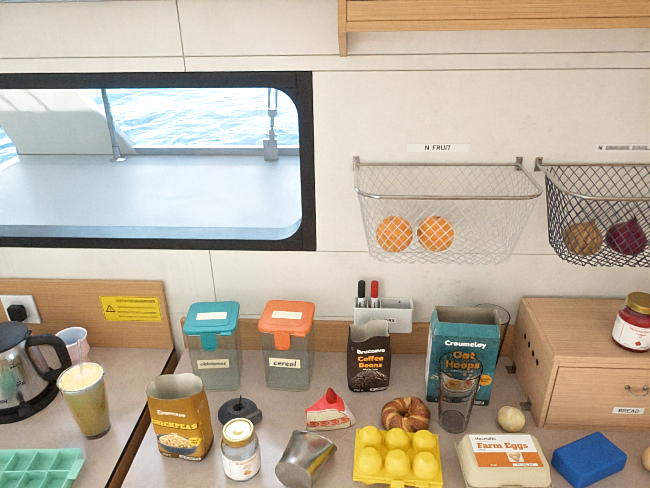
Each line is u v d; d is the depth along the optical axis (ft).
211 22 3.248
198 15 3.234
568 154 3.492
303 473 3.067
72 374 3.453
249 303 4.222
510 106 3.371
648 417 3.460
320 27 3.222
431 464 3.054
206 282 4.153
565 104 3.343
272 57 3.323
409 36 3.214
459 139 3.492
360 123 3.484
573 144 3.459
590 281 3.930
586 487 3.155
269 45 3.290
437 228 3.361
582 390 3.389
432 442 3.212
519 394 3.863
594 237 3.312
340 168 3.639
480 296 4.053
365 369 3.796
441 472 3.101
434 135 3.490
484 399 3.736
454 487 3.172
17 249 4.121
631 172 3.522
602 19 2.664
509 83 3.305
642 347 3.316
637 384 3.338
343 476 3.256
